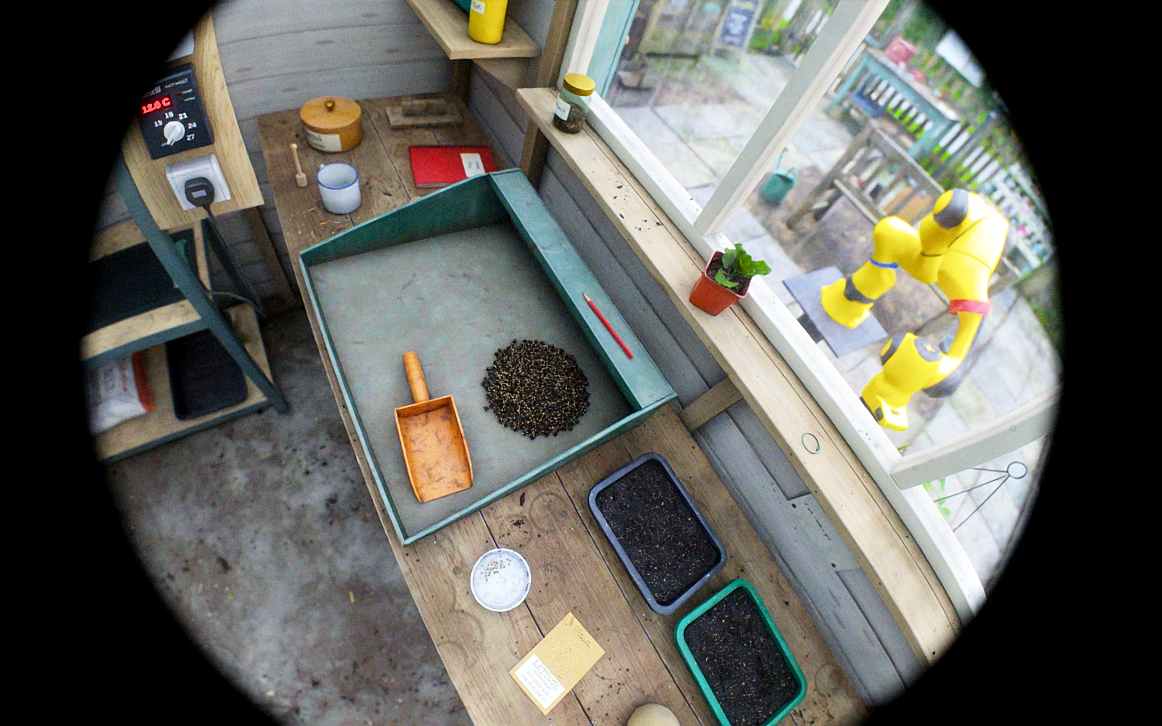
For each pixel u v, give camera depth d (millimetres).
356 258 861
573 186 1011
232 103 995
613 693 587
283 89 1044
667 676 616
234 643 1079
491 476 709
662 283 677
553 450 760
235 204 767
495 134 1262
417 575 608
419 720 1122
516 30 870
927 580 507
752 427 780
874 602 647
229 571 1184
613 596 663
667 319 884
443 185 1032
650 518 703
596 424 808
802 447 568
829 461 567
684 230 727
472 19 767
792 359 629
